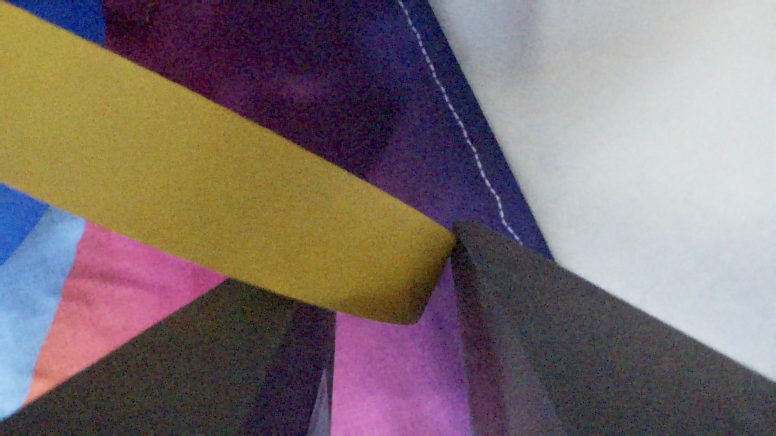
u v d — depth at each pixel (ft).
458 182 0.543
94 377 0.170
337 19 0.552
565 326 0.196
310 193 0.216
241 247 0.207
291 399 0.206
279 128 0.547
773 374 0.537
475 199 0.542
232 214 0.203
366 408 0.535
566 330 0.192
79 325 0.542
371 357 0.537
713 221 0.544
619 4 0.555
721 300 0.541
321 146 0.546
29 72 0.186
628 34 0.553
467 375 0.324
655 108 0.550
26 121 0.185
